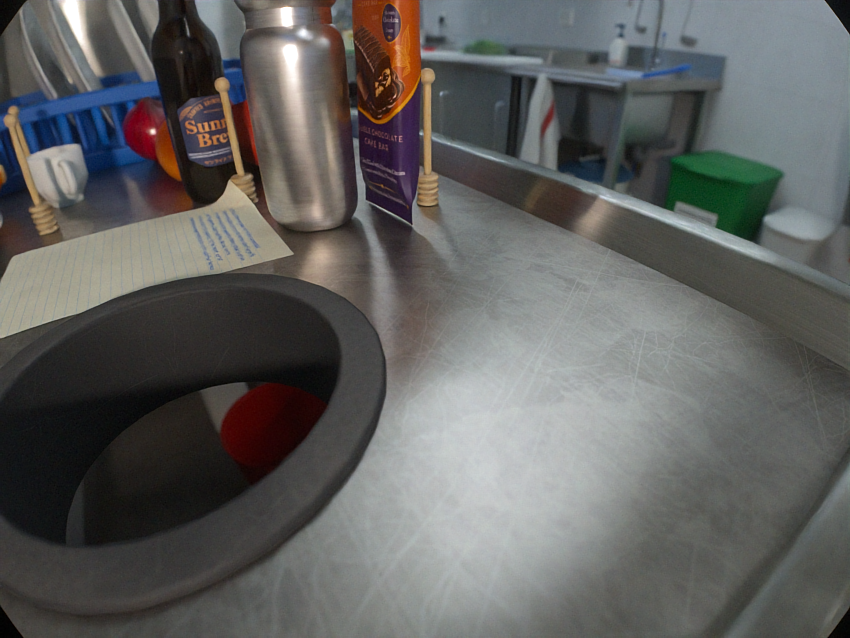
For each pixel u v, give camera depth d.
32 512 0.178
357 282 0.278
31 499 0.183
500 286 0.272
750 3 1.502
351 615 0.120
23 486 0.180
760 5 1.471
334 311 0.237
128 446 1.277
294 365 0.286
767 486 0.149
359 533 0.141
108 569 0.120
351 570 0.131
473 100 2.137
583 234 0.332
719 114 1.793
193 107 0.352
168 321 0.263
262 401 1.144
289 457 0.158
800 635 0.081
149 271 0.294
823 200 1.546
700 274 0.264
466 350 0.220
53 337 0.220
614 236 0.312
